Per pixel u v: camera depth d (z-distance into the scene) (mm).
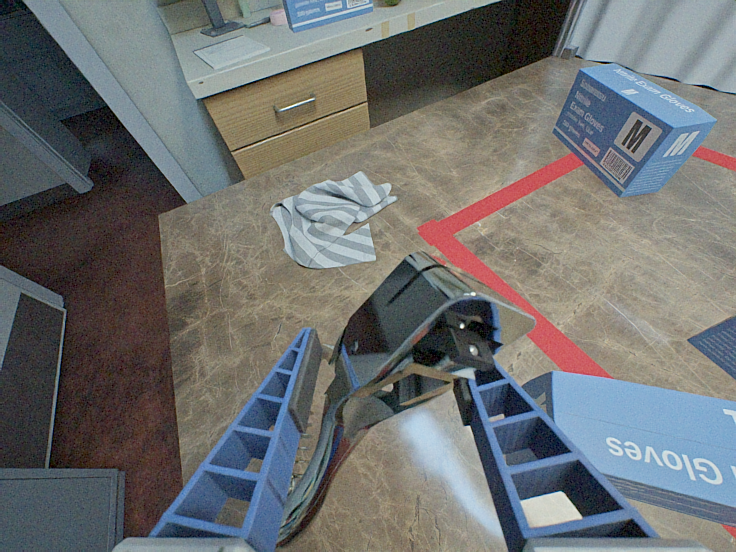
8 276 1285
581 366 327
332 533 268
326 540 265
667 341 331
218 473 61
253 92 696
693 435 184
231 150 766
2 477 663
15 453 934
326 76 748
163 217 615
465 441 298
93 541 776
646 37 695
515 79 794
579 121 534
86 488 823
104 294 1496
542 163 557
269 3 1000
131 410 1098
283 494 66
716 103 601
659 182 454
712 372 306
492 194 521
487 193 525
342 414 80
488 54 1573
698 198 453
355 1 736
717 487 167
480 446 66
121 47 919
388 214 526
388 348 62
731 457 175
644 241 418
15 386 1040
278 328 410
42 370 1165
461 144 634
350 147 689
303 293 442
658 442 184
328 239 504
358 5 744
